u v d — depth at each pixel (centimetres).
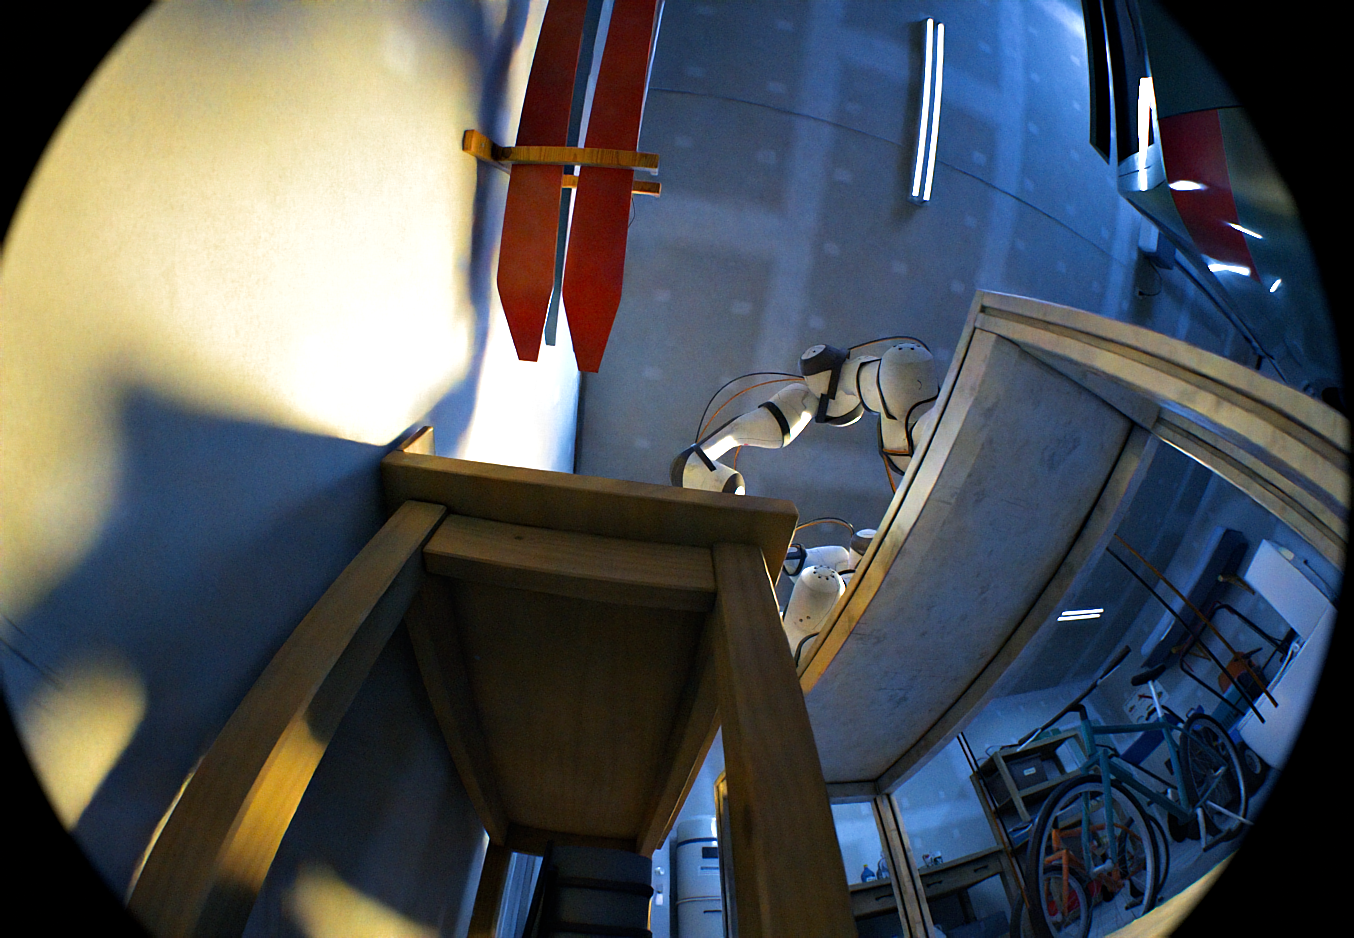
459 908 79.4
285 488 36.7
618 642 66.9
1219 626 209.7
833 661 50.8
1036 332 28.0
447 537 52.1
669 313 221.7
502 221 84.5
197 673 23.1
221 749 19.5
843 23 145.6
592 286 82.3
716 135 181.0
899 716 63.5
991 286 205.0
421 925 56.1
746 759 30.3
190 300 20.7
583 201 75.2
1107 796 64.4
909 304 214.0
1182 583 277.6
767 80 165.9
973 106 158.3
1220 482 238.6
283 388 34.6
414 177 48.1
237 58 14.3
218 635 26.5
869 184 187.3
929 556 48.4
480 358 89.6
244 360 28.5
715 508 56.2
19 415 7.3
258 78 17.6
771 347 228.1
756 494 265.9
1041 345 27.4
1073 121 147.5
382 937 40.8
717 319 222.5
